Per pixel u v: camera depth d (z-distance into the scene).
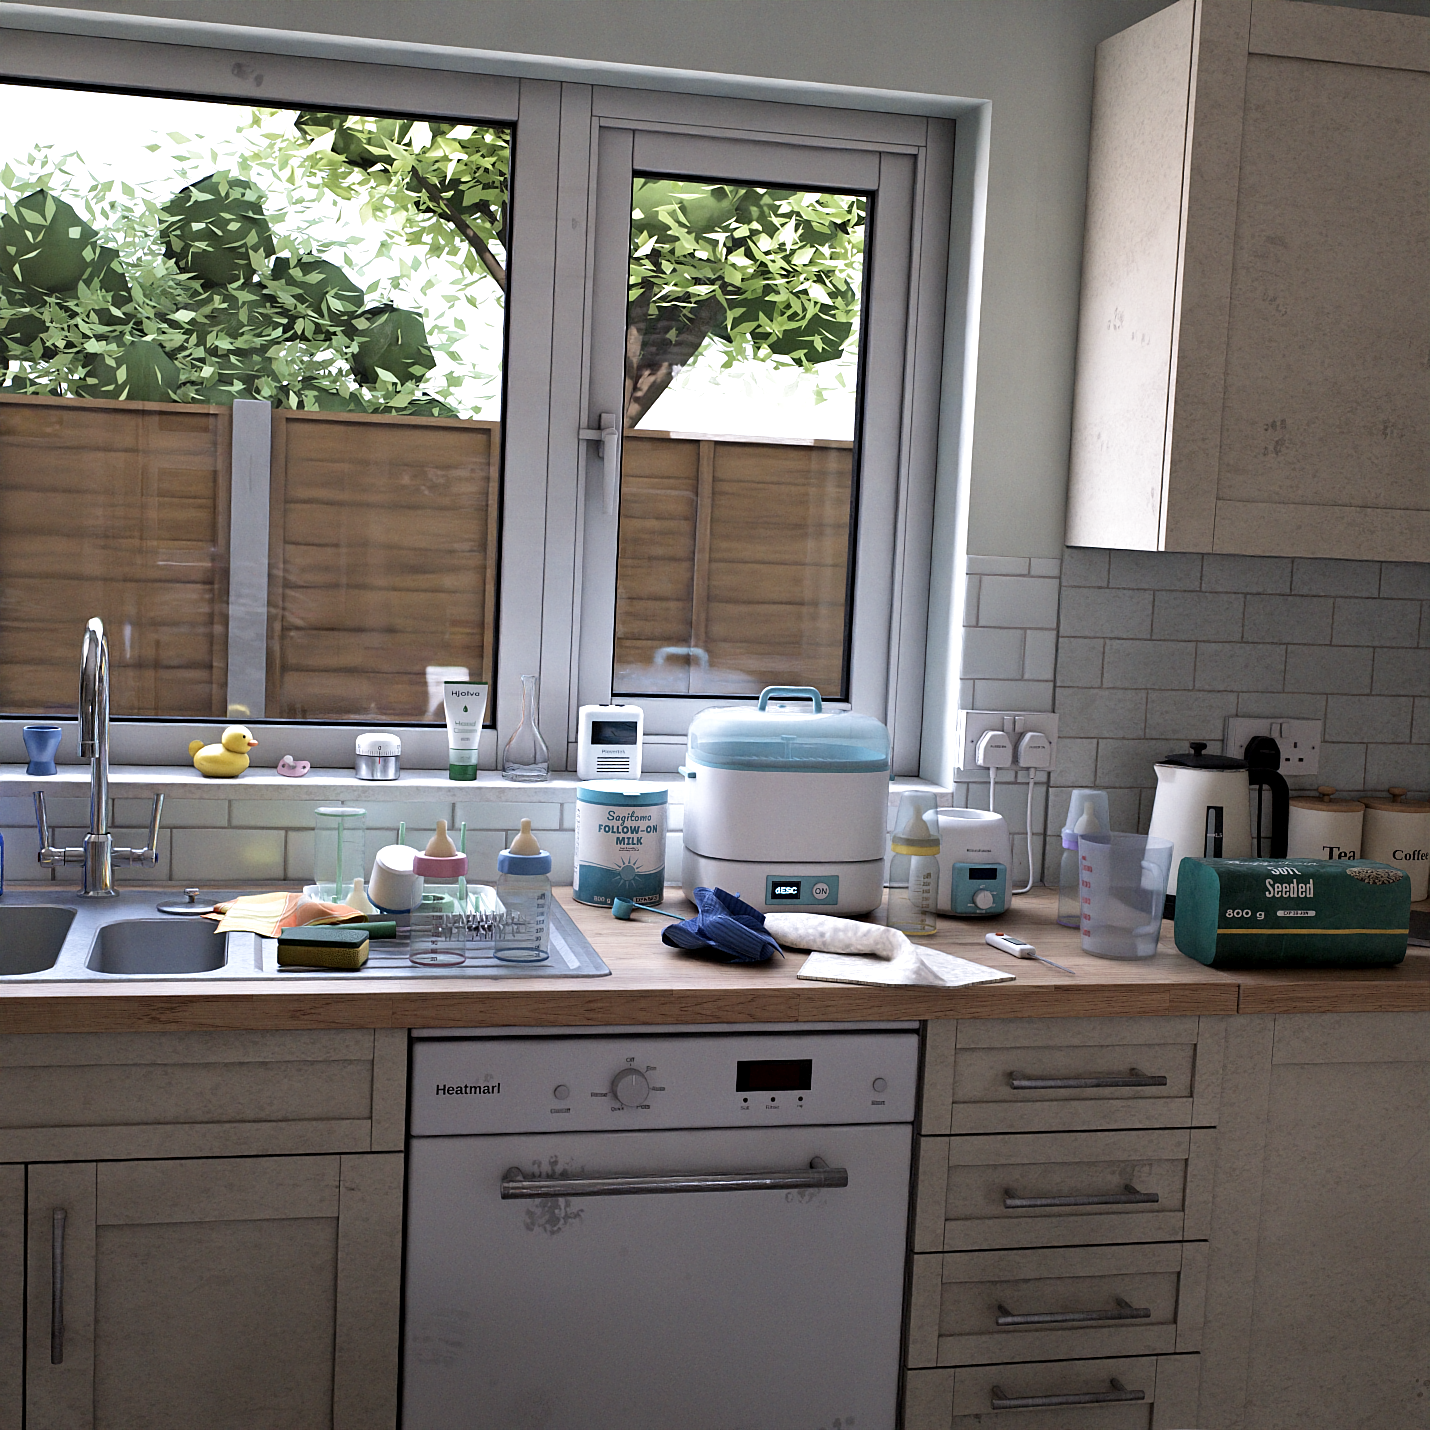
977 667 2.918
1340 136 2.613
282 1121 2.161
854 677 3.057
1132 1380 2.436
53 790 2.638
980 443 2.886
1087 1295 2.418
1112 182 2.789
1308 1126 2.483
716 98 2.892
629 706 2.855
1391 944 2.493
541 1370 2.268
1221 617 2.994
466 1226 2.229
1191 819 2.753
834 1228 2.332
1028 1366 2.402
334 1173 2.180
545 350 2.876
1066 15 2.844
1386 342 2.661
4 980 2.115
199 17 2.577
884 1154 2.336
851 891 2.644
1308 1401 2.527
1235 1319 2.480
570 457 2.902
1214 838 2.746
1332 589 3.032
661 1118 2.263
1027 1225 2.380
